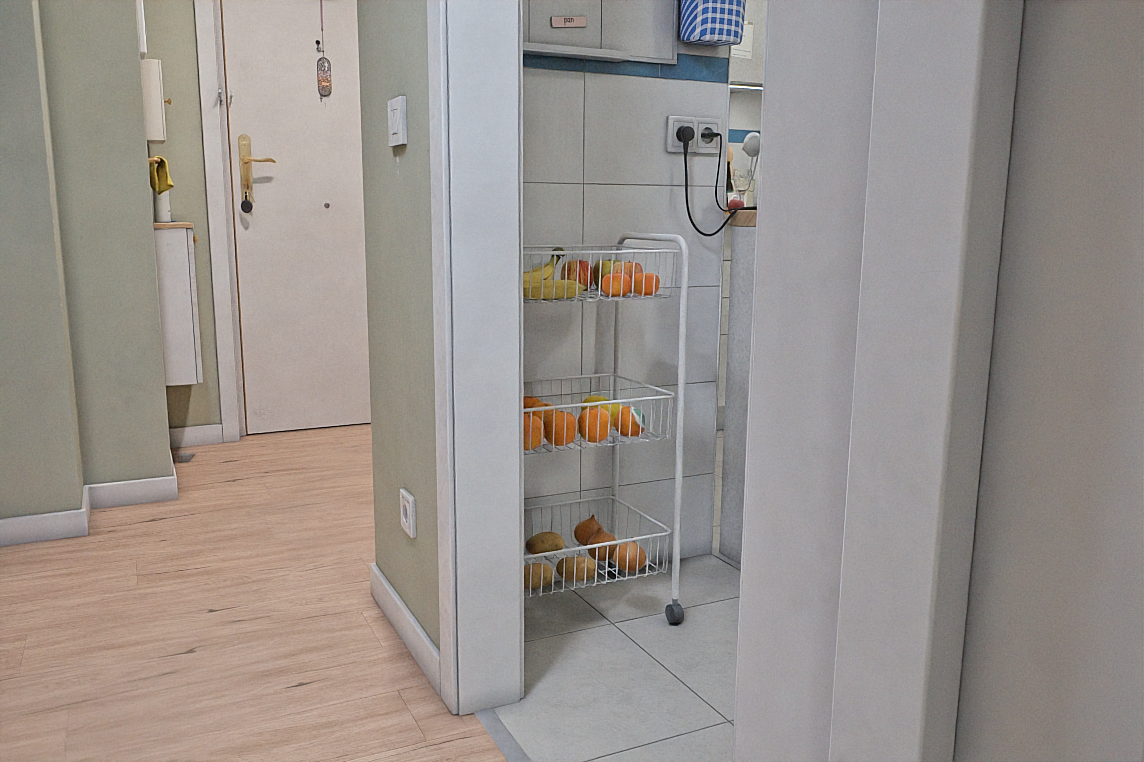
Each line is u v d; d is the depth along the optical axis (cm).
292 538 261.7
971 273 18.2
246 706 173.7
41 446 254.9
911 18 18.7
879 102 19.7
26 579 231.6
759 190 26.4
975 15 17.4
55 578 232.4
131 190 275.9
